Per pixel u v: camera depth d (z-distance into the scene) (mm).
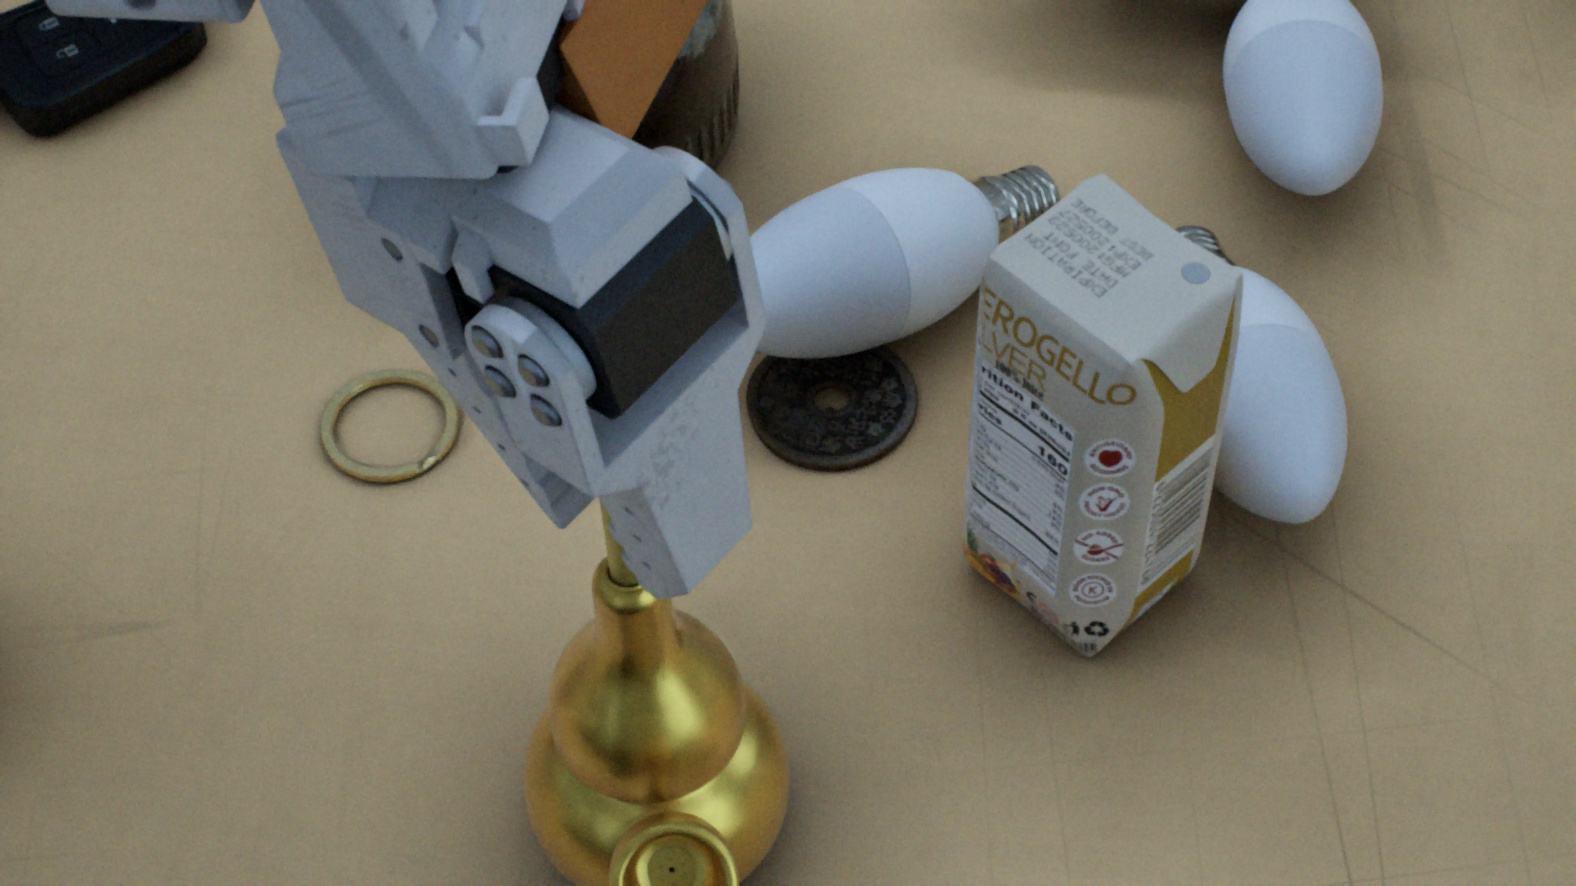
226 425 674
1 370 686
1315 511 613
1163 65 740
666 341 451
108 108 740
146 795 611
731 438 487
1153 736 615
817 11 755
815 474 661
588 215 434
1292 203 709
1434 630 630
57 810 609
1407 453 660
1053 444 577
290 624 638
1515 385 672
